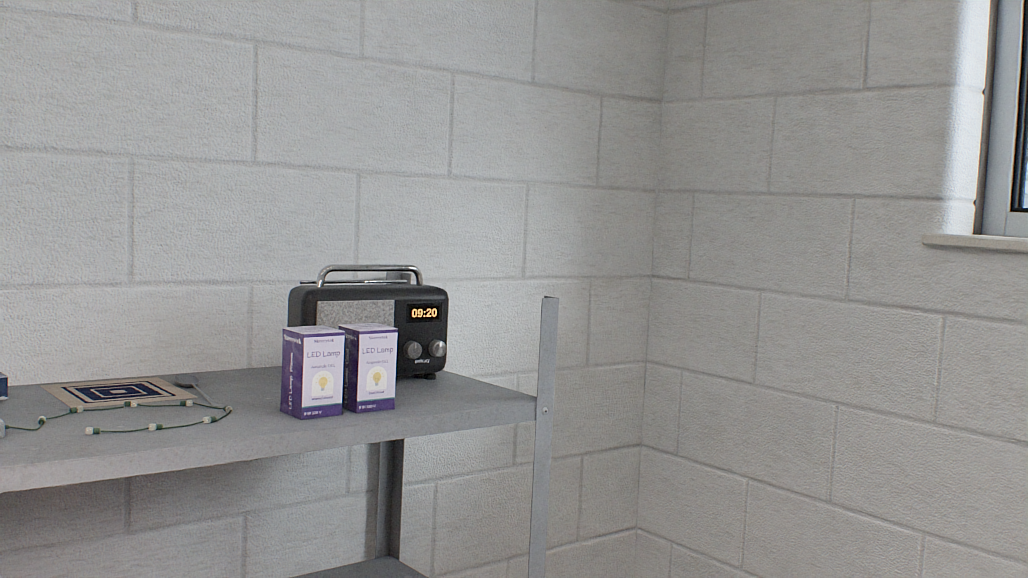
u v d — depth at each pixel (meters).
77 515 1.568
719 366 2.183
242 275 1.696
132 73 1.549
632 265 2.289
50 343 1.516
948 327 1.781
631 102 2.230
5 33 1.427
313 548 1.841
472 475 2.062
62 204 1.505
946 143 1.778
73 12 1.484
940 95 1.781
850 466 1.942
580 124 2.141
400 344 1.609
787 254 2.040
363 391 1.393
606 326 2.258
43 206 1.488
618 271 2.263
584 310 2.209
